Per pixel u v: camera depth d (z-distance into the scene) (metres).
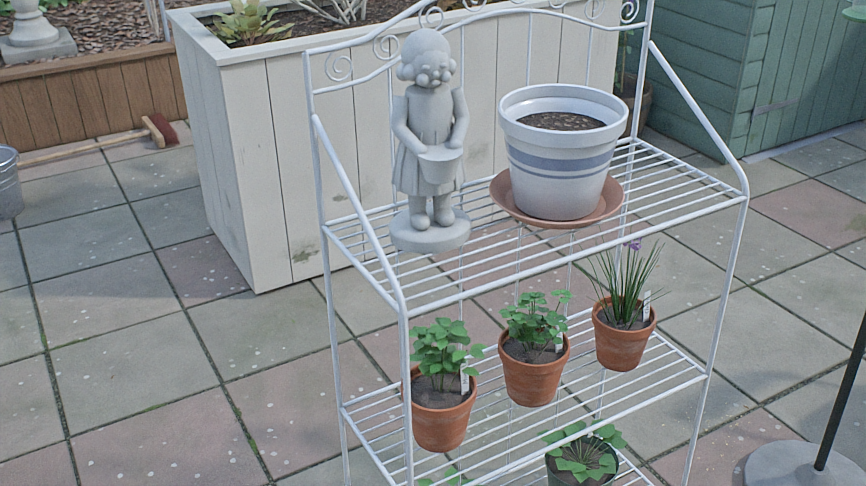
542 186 1.323
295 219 2.846
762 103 3.703
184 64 2.906
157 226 3.371
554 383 1.565
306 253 2.935
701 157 3.863
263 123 2.618
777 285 2.948
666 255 3.129
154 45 4.154
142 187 3.674
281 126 2.655
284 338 2.721
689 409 2.408
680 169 3.758
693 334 2.710
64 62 3.945
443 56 1.164
